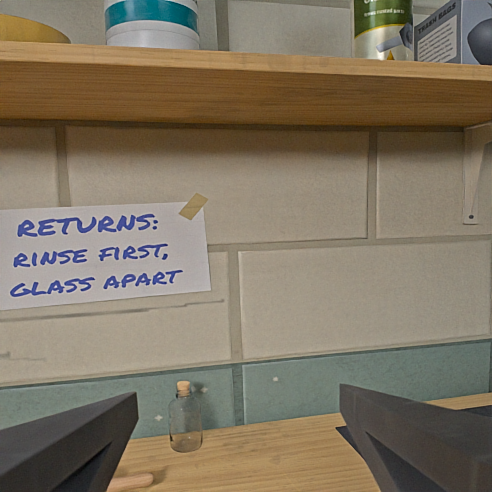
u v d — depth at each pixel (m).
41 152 0.540
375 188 0.642
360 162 0.631
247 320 0.618
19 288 0.549
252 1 0.579
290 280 0.626
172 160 0.574
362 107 0.511
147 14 0.412
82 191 0.554
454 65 0.404
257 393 0.632
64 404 0.575
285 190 0.611
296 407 0.647
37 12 0.525
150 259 0.579
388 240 0.655
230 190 0.594
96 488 0.093
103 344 0.579
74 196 0.553
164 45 0.419
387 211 0.648
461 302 0.691
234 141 0.589
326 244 0.635
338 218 0.632
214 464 0.519
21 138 0.534
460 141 0.663
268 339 0.627
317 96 0.455
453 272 0.683
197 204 0.585
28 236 0.545
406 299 0.670
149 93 0.427
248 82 0.398
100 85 0.397
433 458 0.074
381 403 0.097
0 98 0.431
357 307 0.653
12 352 0.556
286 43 0.592
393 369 0.676
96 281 0.567
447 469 0.070
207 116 0.535
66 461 0.080
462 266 0.685
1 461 0.067
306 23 0.596
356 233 0.640
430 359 0.689
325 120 0.578
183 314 0.598
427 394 0.694
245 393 0.628
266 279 0.618
